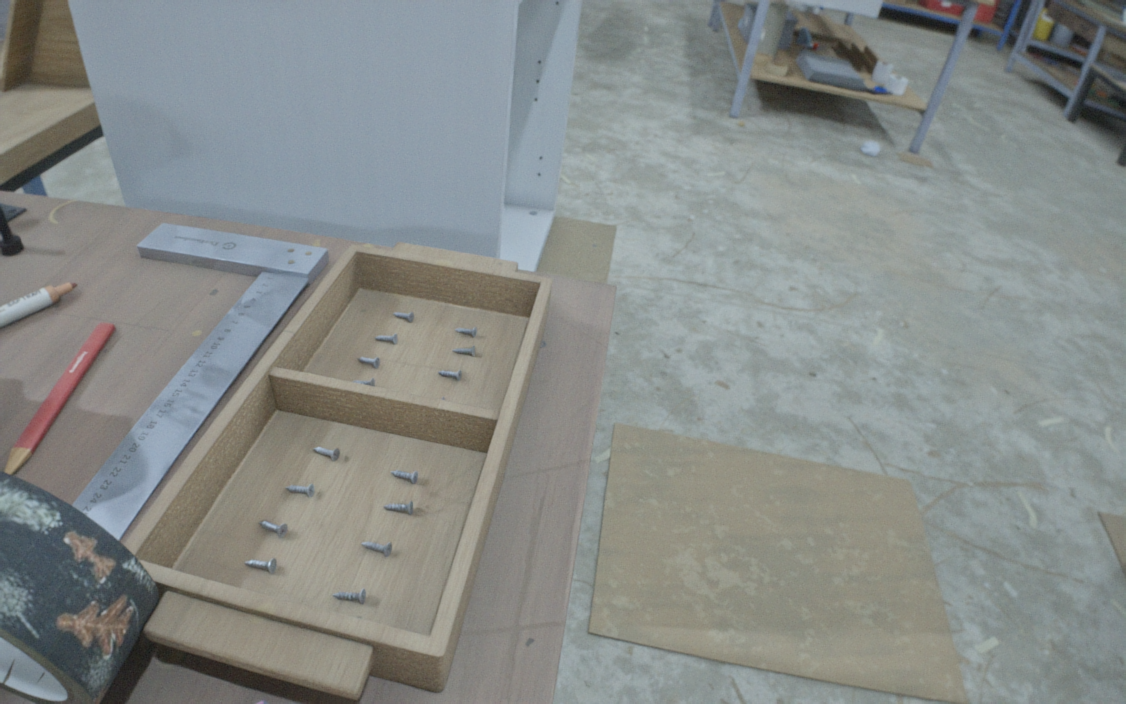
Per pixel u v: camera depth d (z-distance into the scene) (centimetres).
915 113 370.1
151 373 43.7
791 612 121.8
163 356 45.0
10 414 40.0
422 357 45.9
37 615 21.5
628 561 128.3
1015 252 244.0
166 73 61.0
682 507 139.1
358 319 48.6
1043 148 355.1
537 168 120.0
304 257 53.1
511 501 37.7
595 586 123.8
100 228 57.4
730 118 325.7
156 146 67.0
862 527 137.7
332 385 38.6
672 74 376.2
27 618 21.2
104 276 51.8
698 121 318.0
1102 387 182.3
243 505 35.6
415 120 59.5
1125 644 117.6
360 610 31.6
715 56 417.6
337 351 45.8
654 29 461.1
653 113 321.4
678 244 223.9
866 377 176.8
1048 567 132.1
